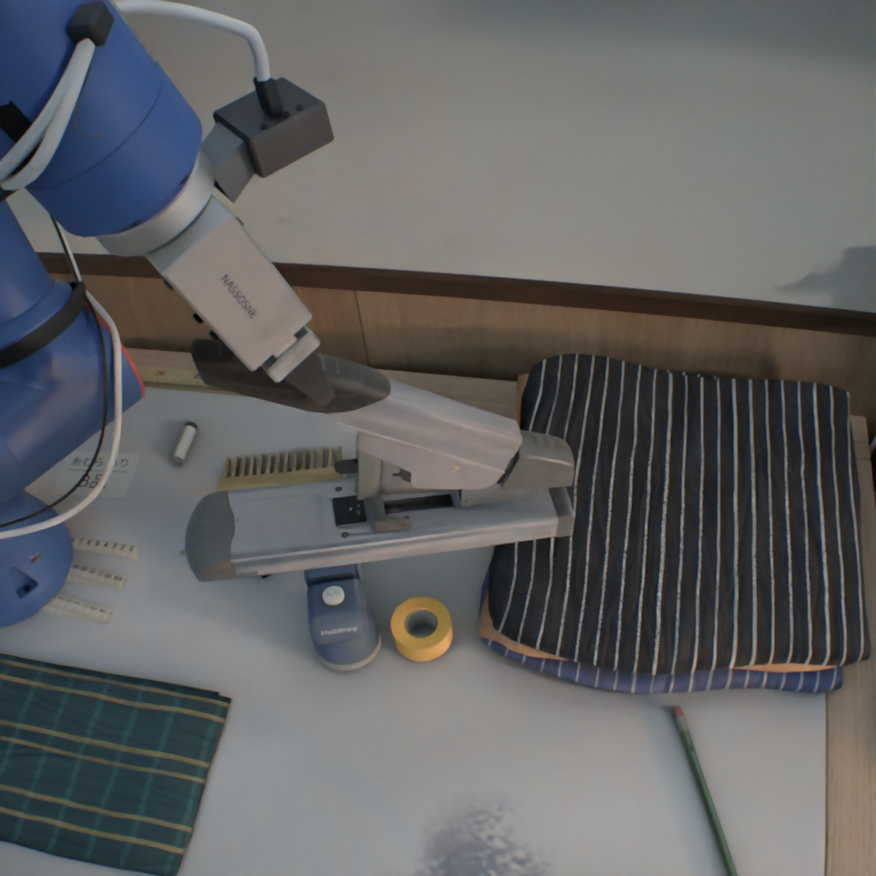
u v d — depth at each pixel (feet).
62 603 2.958
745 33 2.326
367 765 2.550
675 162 2.683
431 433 1.949
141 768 2.553
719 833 2.311
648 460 2.878
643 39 2.409
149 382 3.572
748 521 2.700
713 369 3.279
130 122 1.192
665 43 2.403
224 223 1.350
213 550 2.040
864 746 2.436
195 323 3.642
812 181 2.620
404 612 2.764
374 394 1.847
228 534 2.068
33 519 2.909
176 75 2.782
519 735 2.573
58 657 2.835
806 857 2.260
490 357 3.465
